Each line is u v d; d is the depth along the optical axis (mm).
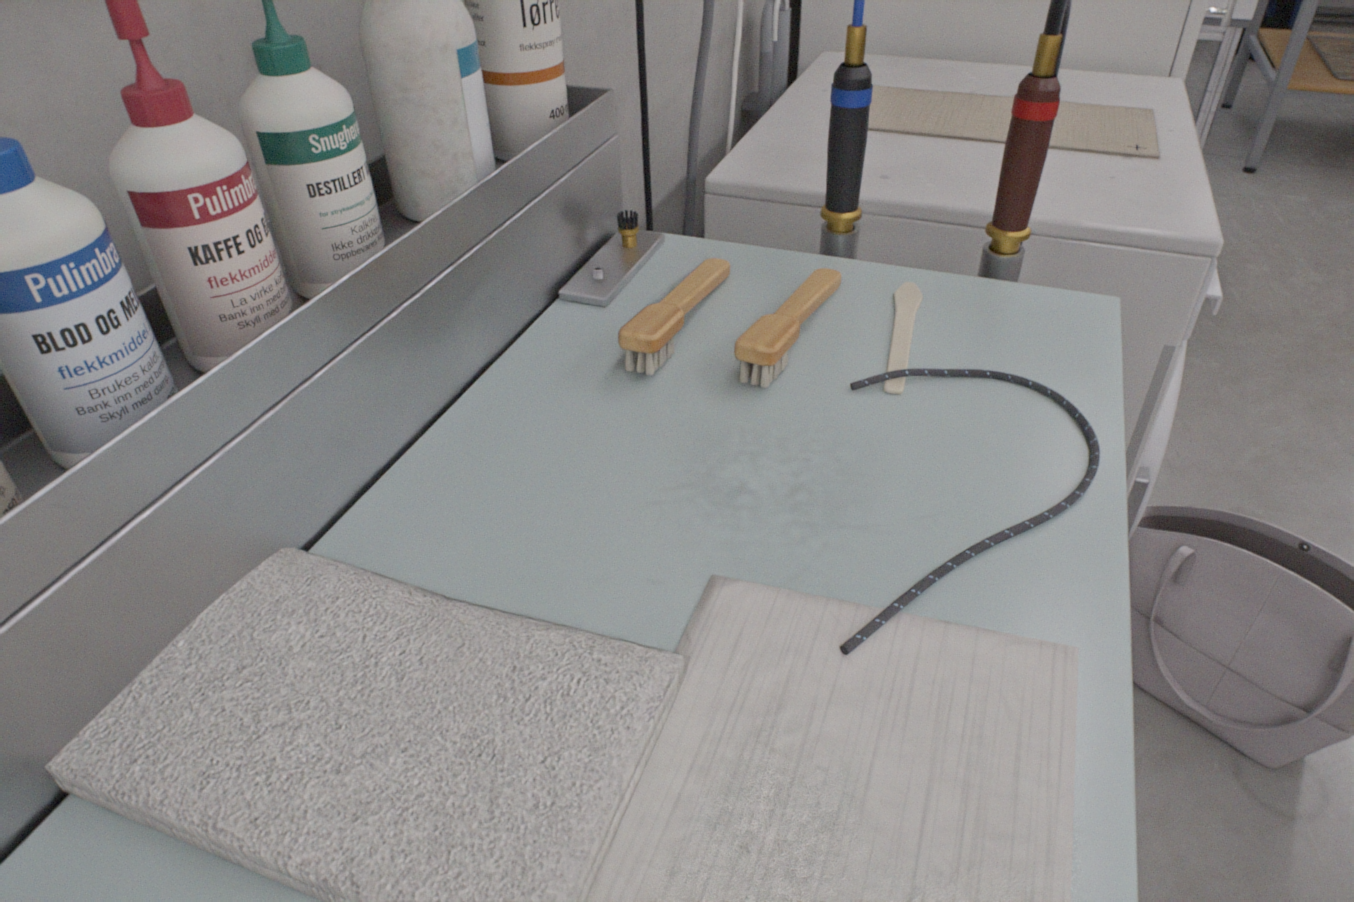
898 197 994
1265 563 1265
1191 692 1419
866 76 662
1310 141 3527
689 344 619
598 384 582
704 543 463
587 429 543
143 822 342
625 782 336
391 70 524
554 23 627
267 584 424
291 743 353
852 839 334
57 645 341
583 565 452
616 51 998
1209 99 2200
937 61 1428
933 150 1109
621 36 1002
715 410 556
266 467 428
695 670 397
